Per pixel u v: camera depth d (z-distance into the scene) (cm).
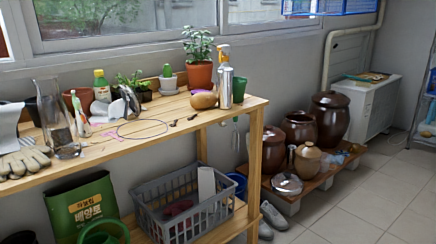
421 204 184.3
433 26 249.2
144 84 126.3
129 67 130.9
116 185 143.3
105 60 123.1
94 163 81.6
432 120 253.7
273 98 206.5
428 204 184.2
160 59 139.9
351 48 272.1
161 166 158.2
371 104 238.2
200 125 103.6
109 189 124.7
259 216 147.1
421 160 233.7
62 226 114.5
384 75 260.0
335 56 257.1
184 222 124.4
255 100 125.9
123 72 129.7
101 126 102.3
